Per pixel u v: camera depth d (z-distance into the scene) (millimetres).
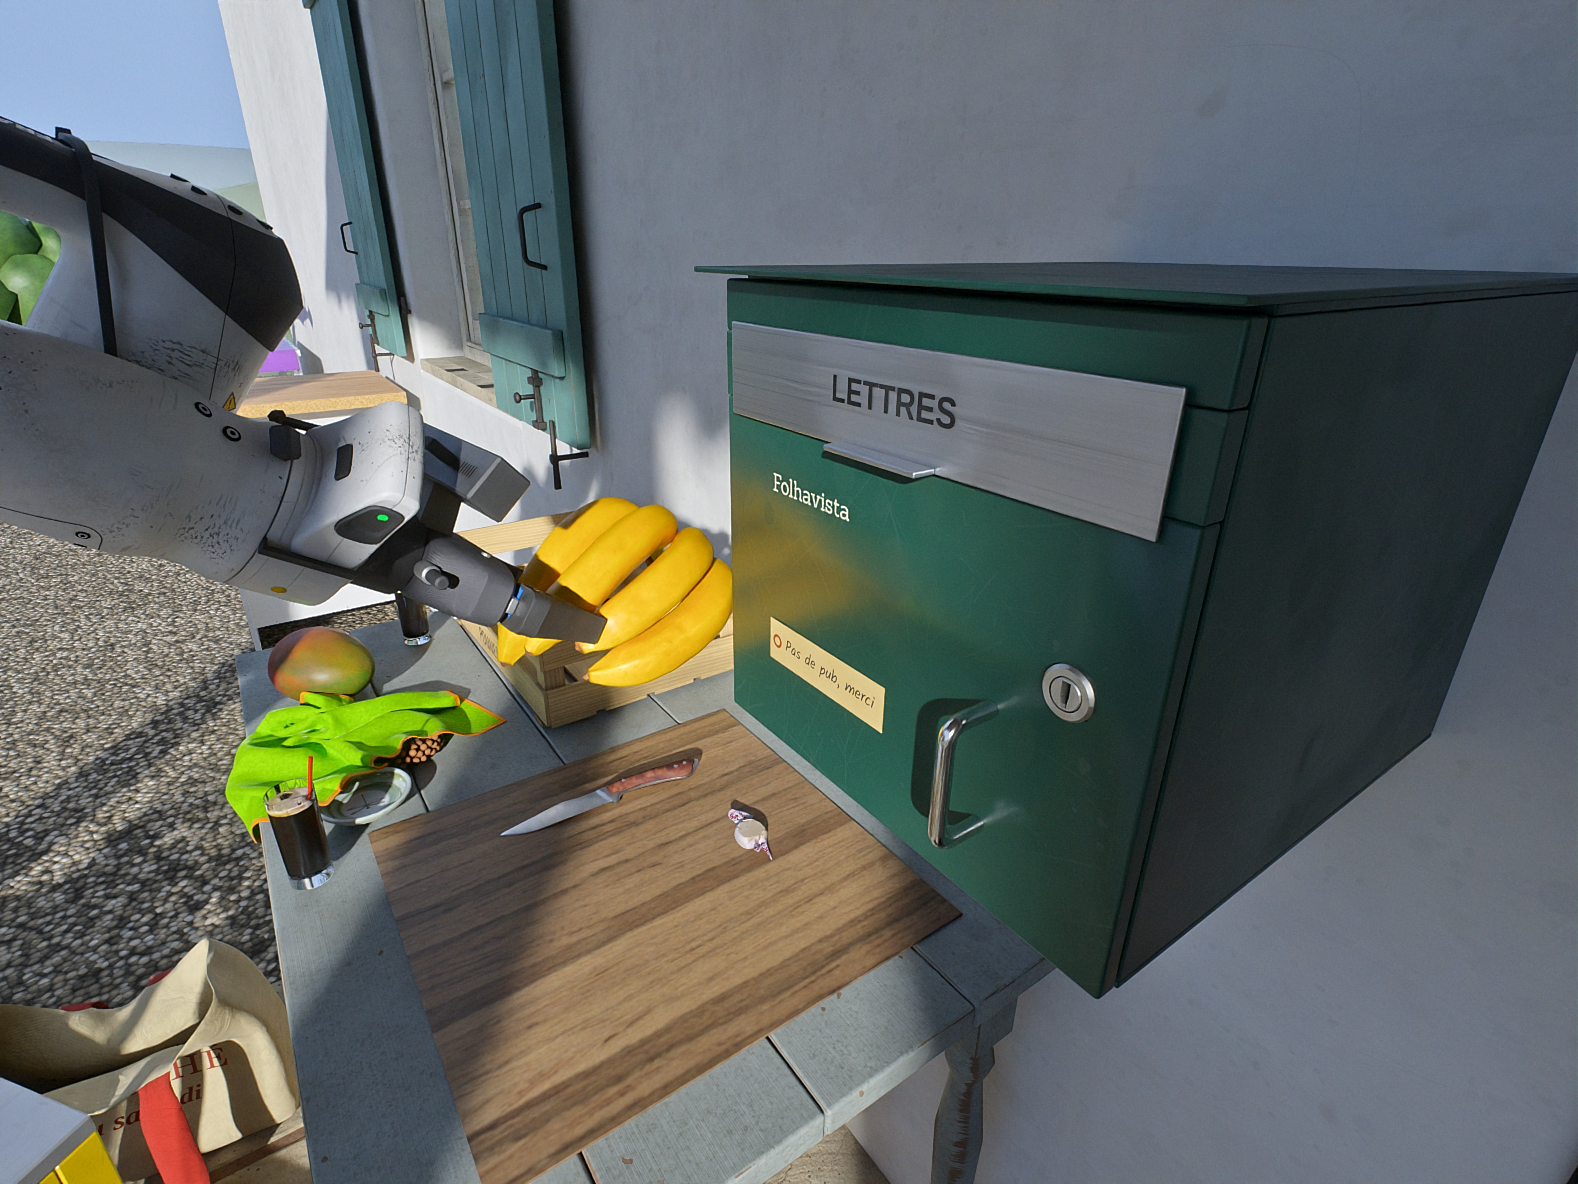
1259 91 508
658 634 572
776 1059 614
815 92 839
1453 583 423
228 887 1775
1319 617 327
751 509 463
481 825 854
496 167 1503
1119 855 300
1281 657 317
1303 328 241
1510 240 427
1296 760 369
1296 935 608
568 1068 604
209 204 407
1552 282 339
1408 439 319
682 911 746
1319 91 482
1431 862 522
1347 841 563
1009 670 325
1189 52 536
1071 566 289
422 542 469
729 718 1050
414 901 755
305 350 5551
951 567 339
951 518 333
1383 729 437
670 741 1000
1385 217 469
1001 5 642
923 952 708
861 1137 1267
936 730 371
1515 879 487
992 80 663
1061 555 292
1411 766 520
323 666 1023
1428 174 449
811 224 889
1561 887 469
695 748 987
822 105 834
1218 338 230
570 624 516
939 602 350
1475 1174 541
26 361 327
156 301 395
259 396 2593
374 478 395
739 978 679
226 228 405
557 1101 580
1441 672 469
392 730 976
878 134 779
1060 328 272
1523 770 472
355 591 2877
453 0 1498
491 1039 625
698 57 996
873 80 770
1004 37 646
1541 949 484
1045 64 622
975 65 673
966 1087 832
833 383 371
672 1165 543
